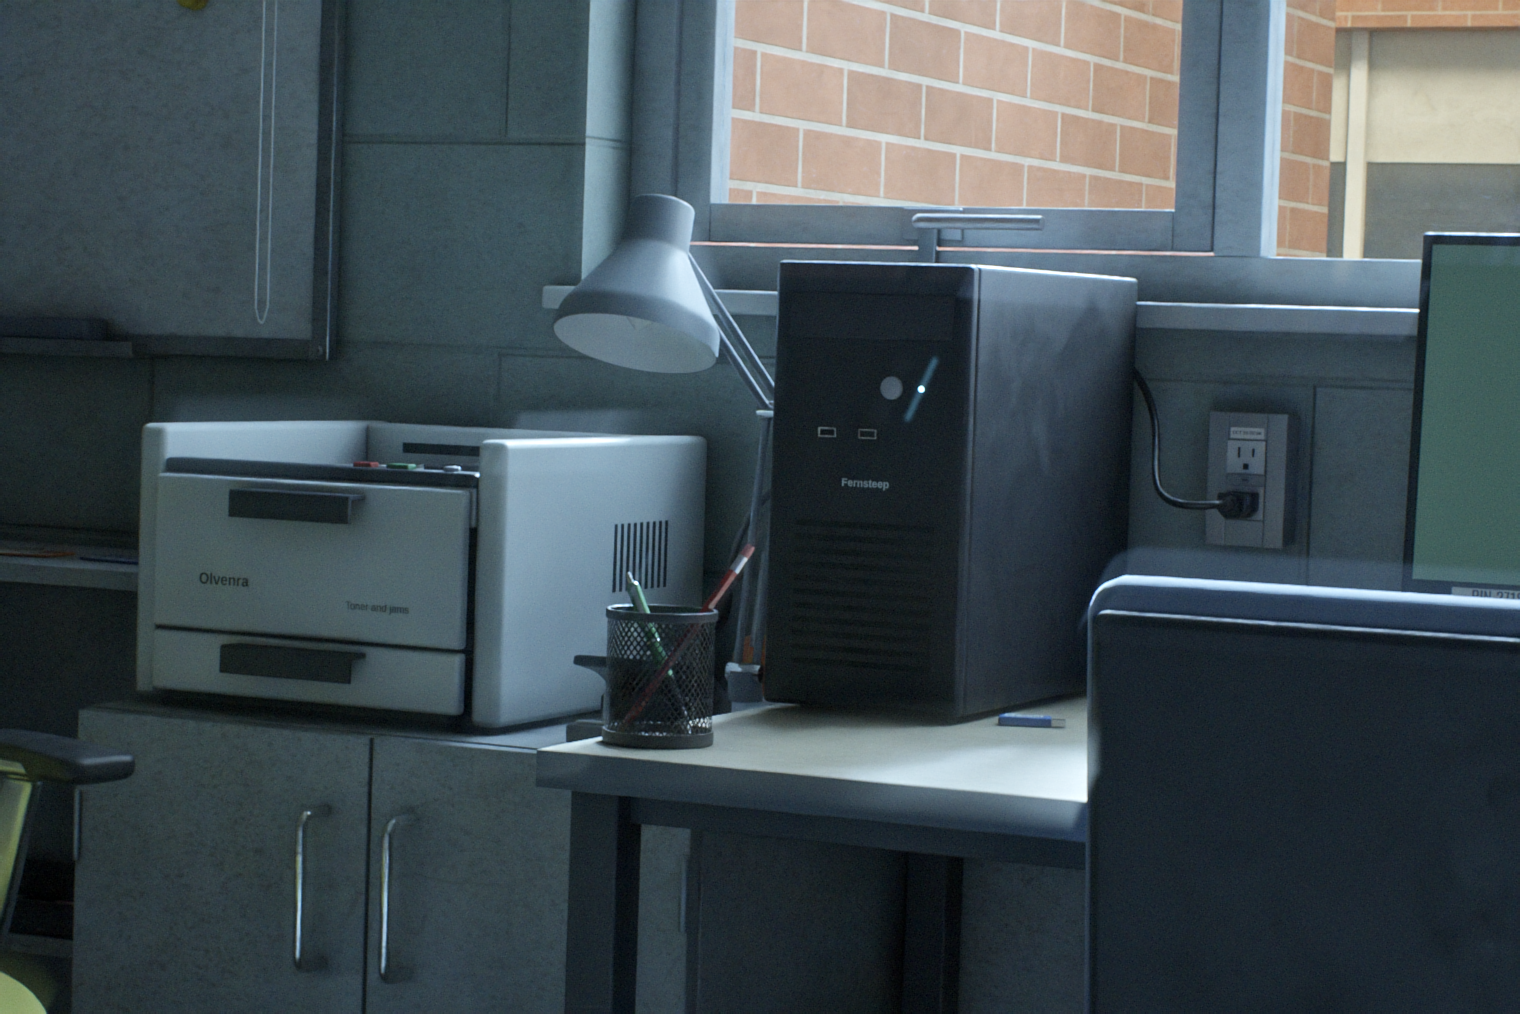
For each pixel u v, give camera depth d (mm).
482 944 2811
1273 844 2117
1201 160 3124
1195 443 3034
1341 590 2121
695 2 3344
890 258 3255
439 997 2831
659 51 3356
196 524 2976
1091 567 2955
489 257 3342
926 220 3193
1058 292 2851
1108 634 2149
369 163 3399
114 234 3514
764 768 2401
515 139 3326
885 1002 3085
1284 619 2124
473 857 2813
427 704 2879
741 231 3329
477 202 3347
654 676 2516
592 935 2513
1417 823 2075
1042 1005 3074
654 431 3269
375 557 2897
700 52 3343
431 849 2830
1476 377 2757
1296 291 3083
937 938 3073
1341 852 2098
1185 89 3129
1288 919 2118
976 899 3099
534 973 2791
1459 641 2053
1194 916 2145
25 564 3275
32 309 3562
